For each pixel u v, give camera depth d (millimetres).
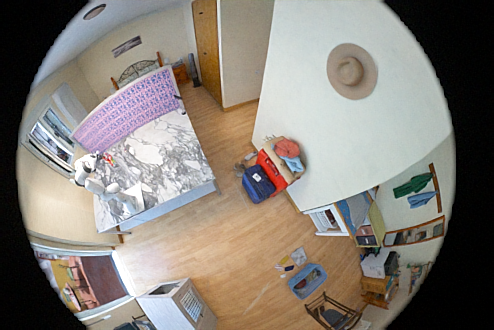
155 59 2344
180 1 939
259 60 1859
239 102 2653
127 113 1204
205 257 1451
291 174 1138
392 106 244
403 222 566
